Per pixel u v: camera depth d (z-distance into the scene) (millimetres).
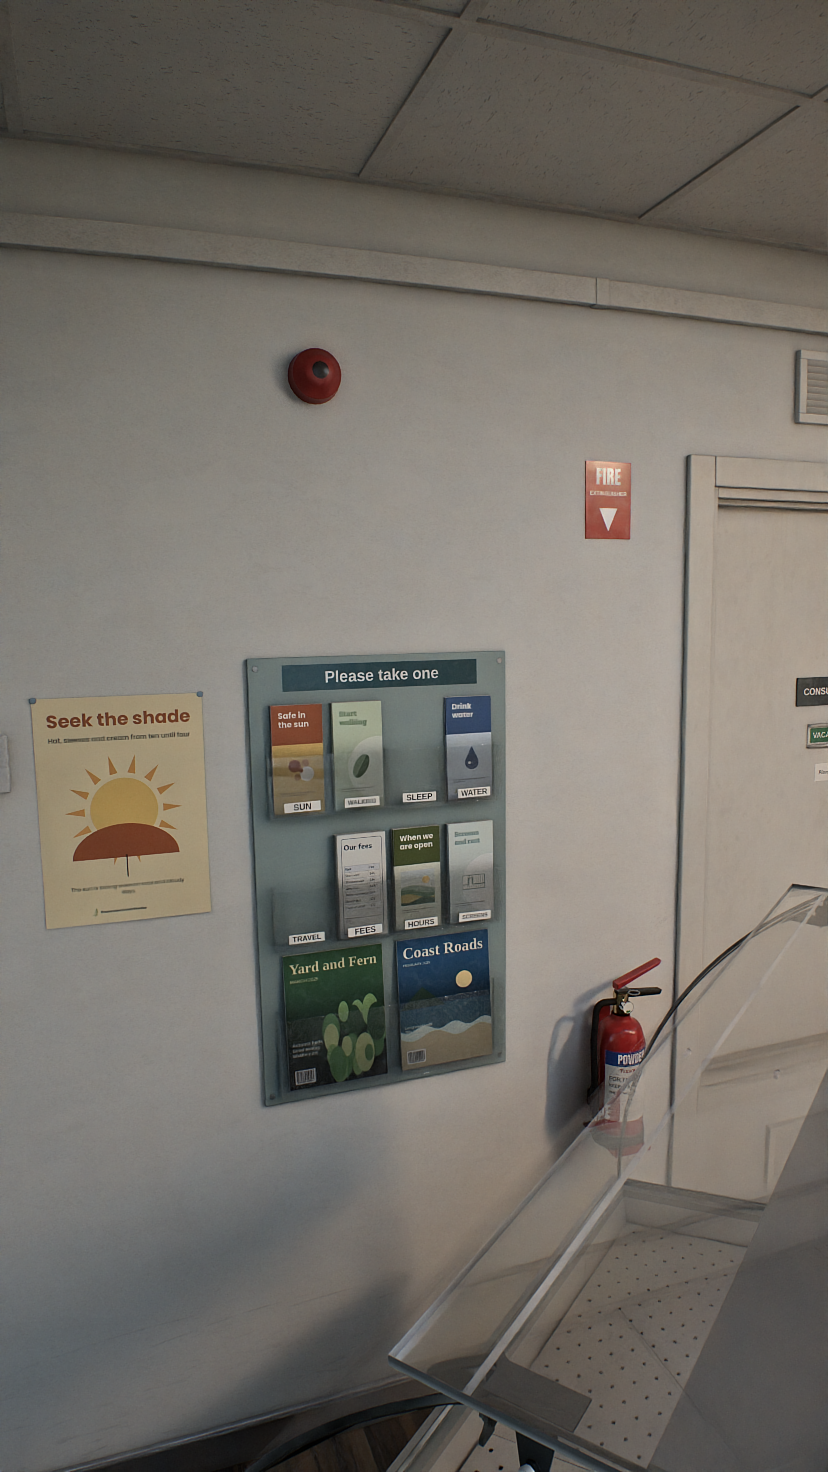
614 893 2068
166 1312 1833
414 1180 1987
